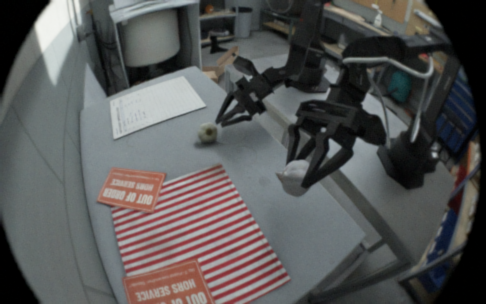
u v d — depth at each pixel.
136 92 0.675
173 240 0.370
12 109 0.168
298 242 0.379
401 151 0.497
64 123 0.424
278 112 0.685
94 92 0.975
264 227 0.399
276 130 1.907
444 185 0.496
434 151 0.525
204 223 0.396
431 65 0.229
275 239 0.383
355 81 0.255
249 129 0.569
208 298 0.304
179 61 2.185
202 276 0.329
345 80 0.269
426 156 0.467
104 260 0.330
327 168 0.264
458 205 1.136
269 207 0.427
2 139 0.135
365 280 0.546
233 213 0.412
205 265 0.344
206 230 0.387
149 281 0.314
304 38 0.422
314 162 0.260
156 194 0.428
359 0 2.329
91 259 0.292
